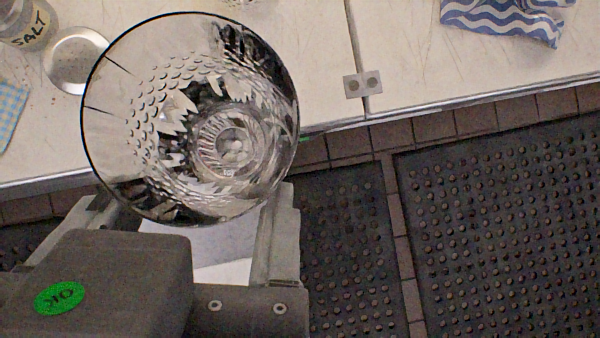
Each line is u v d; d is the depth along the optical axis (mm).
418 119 1477
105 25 504
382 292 1472
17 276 117
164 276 91
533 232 1513
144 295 86
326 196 1446
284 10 521
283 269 141
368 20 530
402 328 1482
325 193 1445
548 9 550
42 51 498
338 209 1451
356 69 550
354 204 1455
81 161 506
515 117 1507
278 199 180
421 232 1478
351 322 1478
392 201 1478
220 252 1408
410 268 1490
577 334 1539
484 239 1498
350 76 529
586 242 1532
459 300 1497
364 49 531
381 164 1459
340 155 1457
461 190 1486
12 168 499
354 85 525
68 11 500
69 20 500
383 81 534
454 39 540
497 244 1503
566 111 1523
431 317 1490
